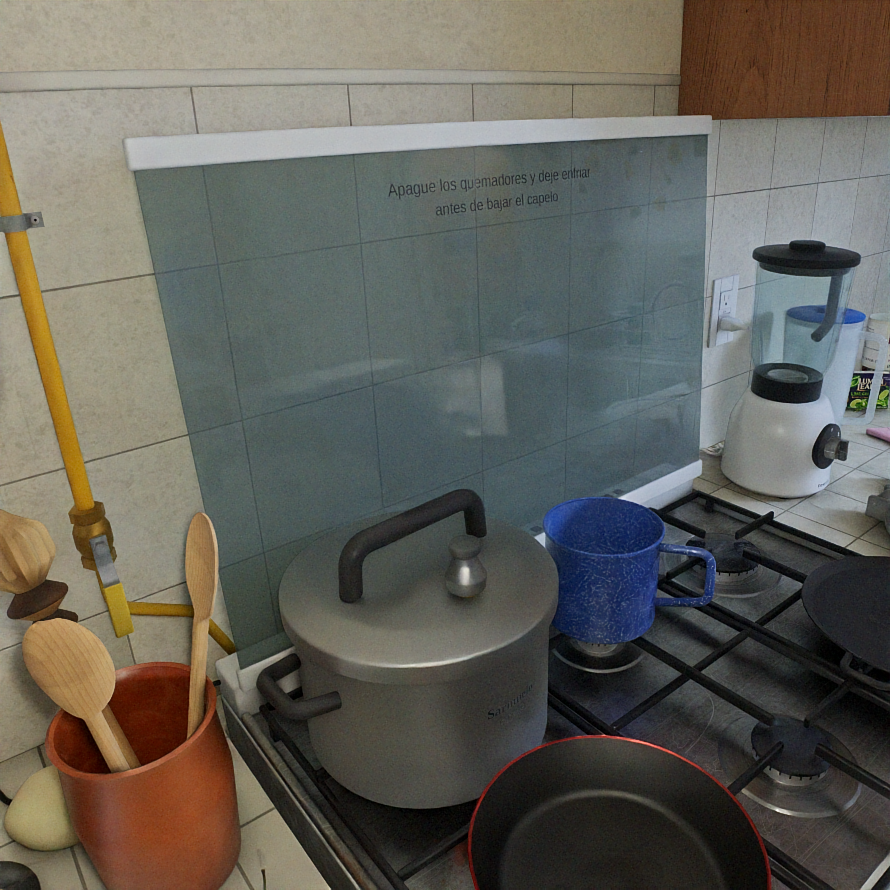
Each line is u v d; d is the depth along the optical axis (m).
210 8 0.629
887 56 0.795
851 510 1.096
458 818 0.639
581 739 0.608
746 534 1.001
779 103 0.907
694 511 1.127
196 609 0.553
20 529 0.518
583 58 0.897
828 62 0.847
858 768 0.617
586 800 0.599
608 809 0.590
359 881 0.577
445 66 0.786
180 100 0.638
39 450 0.652
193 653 0.555
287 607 0.600
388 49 0.741
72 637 0.421
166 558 0.758
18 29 0.551
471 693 0.559
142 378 0.690
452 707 0.559
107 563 0.664
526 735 0.619
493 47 0.815
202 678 0.563
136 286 0.662
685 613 0.894
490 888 0.511
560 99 0.894
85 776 0.487
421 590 0.592
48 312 0.624
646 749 0.598
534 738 0.635
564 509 0.842
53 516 0.676
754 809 0.631
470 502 0.646
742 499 1.144
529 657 0.590
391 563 0.628
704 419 1.300
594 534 0.867
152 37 0.609
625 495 1.031
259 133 0.613
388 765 0.583
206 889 0.562
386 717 0.562
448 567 0.581
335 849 0.605
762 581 0.943
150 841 0.513
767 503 1.128
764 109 0.924
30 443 0.646
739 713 0.737
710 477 1.220
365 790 0.605
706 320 1.216
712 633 0.856
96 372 0.663
